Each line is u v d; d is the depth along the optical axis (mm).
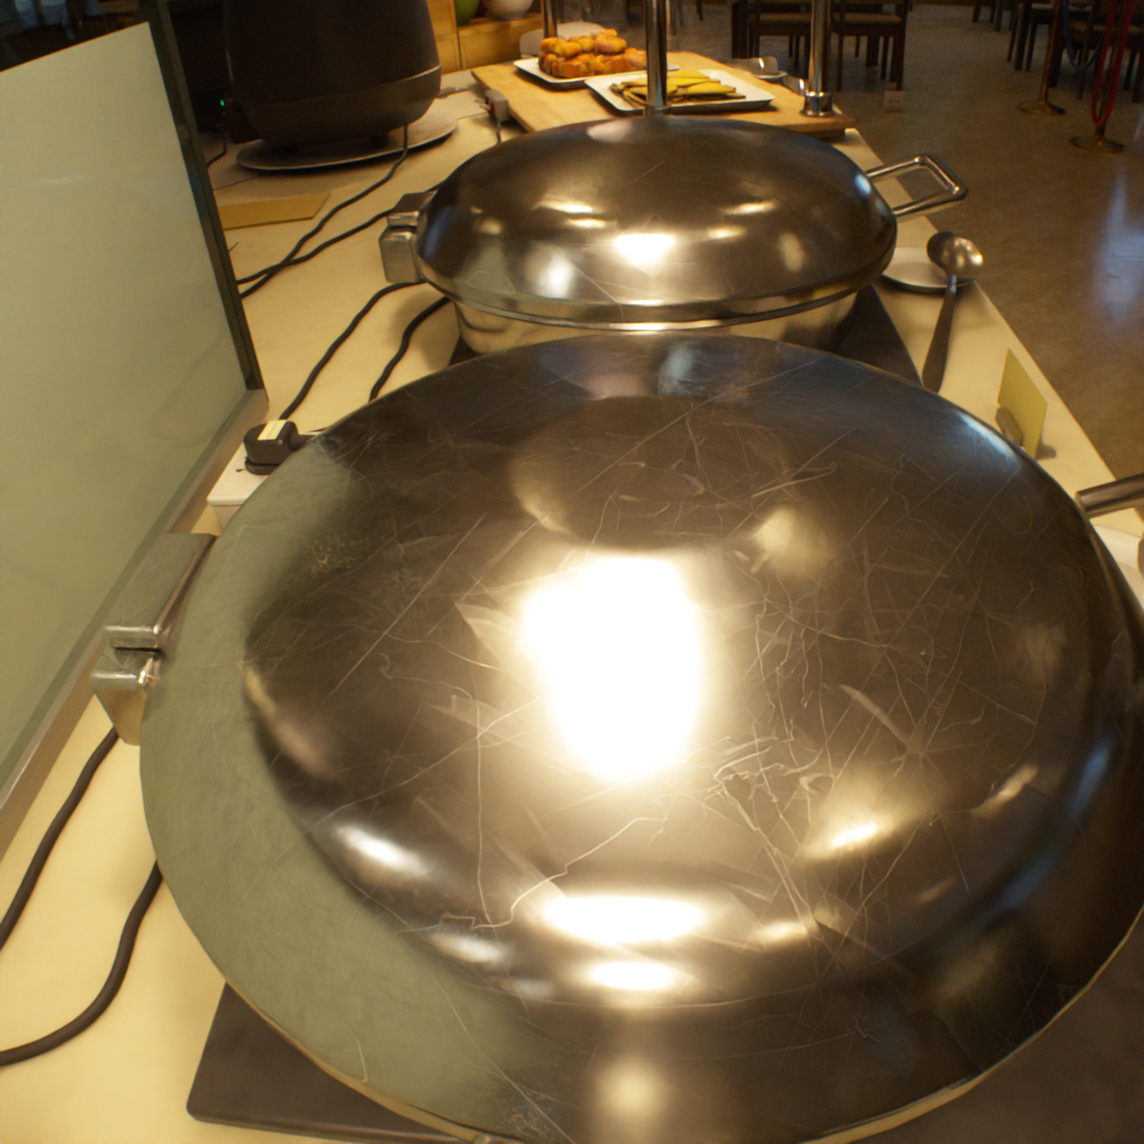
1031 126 4737
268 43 1292
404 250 746
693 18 8763
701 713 249
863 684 254
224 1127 328
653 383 376
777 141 708
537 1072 214
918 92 5476
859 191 665
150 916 405
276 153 1537
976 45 7097
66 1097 336
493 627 275
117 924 402
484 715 256
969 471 335
